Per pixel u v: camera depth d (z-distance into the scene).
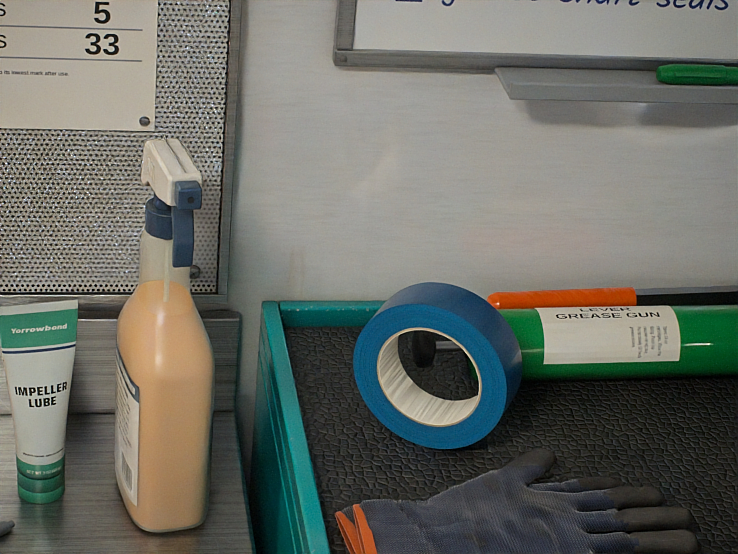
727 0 1.294
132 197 1.285
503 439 1.254
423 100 1.304
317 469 1.199
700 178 1.381
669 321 1.320
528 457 1.198
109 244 1.324
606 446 1.259
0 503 1.269
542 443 1.254
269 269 1.359
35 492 1.267
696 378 1.356
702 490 1.222
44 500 1.272
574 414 1.293
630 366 1.316
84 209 1.284
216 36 1.229
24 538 1.236
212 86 1.249
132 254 1.310
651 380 1.347
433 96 1.304
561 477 1.219
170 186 1.114
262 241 1.345
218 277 1.330
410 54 1.268
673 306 1.339
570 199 1.371
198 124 1.263
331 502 1.167
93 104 1.240
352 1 1.239
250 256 1.350
